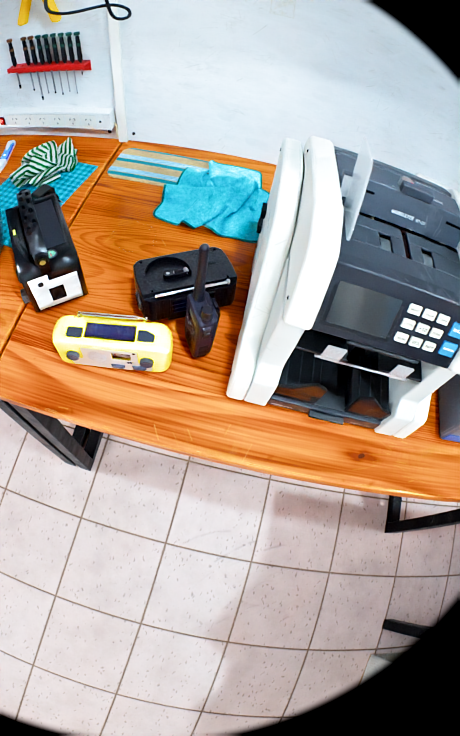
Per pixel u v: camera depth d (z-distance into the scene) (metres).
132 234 0.744
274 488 1.206
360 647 0.868
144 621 0.994
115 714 0.804
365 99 0.621
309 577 1.037
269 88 0.690
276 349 0.457
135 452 1.290
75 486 1.231
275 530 1.132
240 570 1.071
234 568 1.076
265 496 1.195
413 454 0.503
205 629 0.972
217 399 0.569
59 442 0.881
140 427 0.551
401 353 0.363
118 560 1.103
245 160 0.875
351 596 0.980
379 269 0.328
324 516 1.141
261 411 0.557
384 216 0.363
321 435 0.533
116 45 0.676
